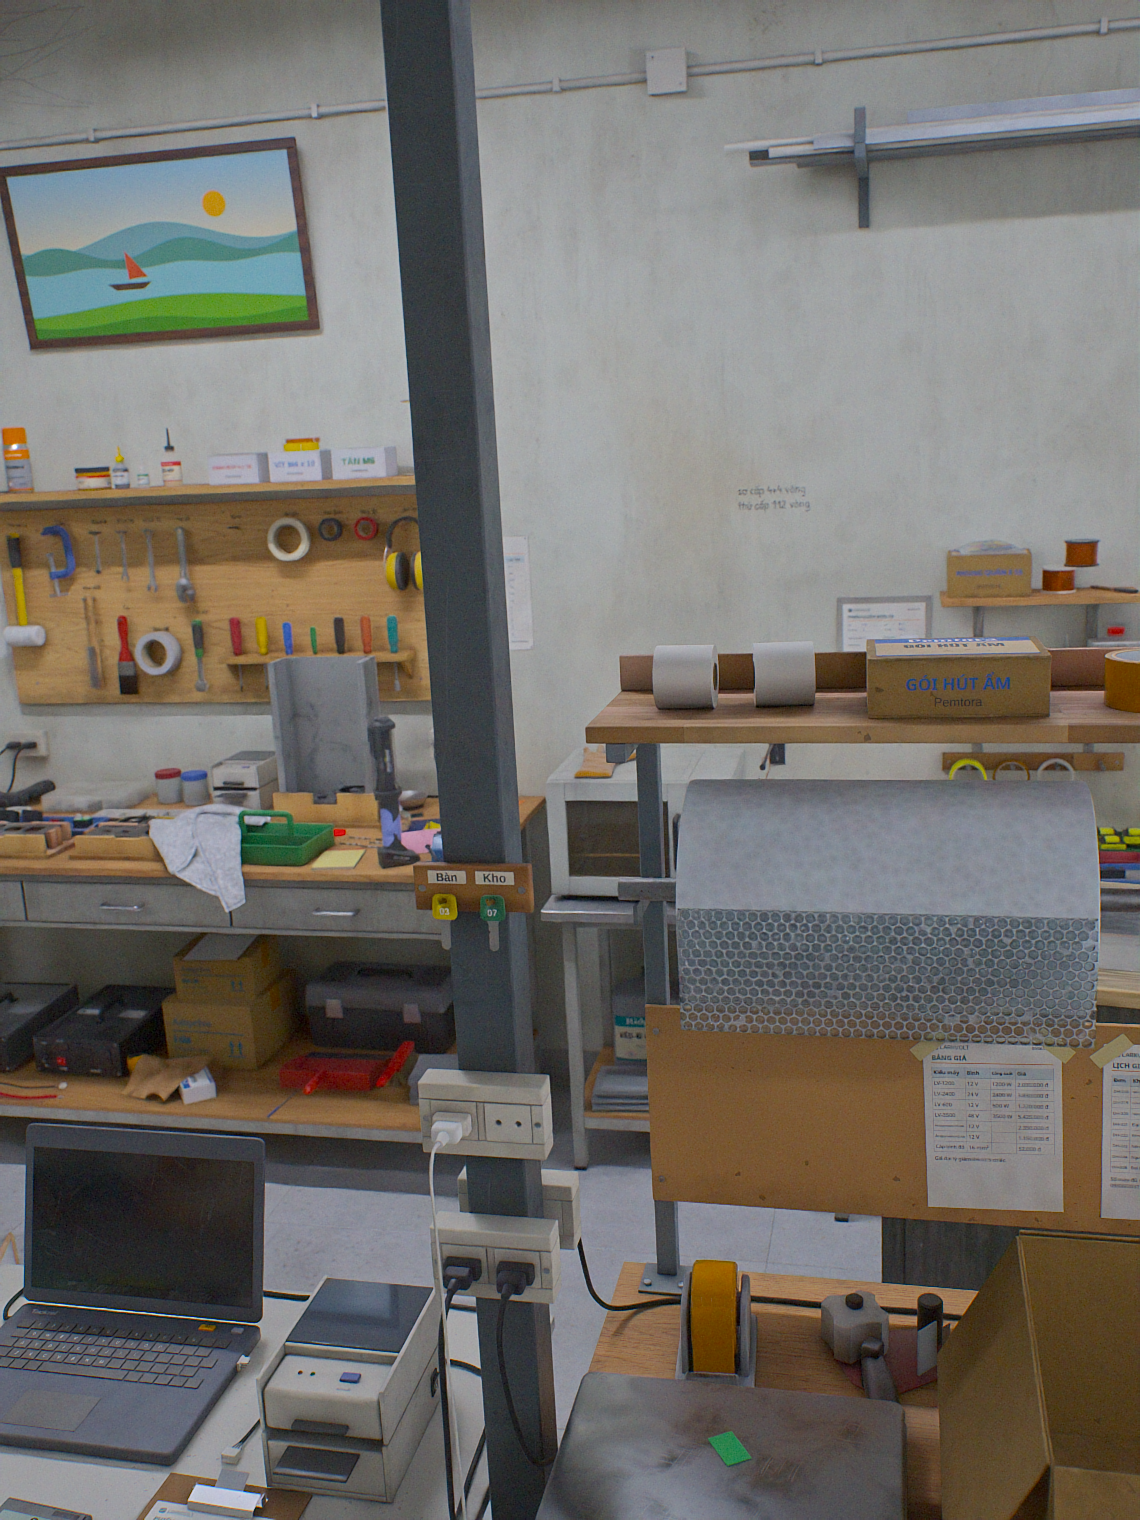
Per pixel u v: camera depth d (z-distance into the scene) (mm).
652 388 3574
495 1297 1371
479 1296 1375
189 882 3317
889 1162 1650
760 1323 1661
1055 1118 1593
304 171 3642
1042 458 3410
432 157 1168
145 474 3752
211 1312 1774
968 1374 1350
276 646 3929
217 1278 1773
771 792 1472
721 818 1450
